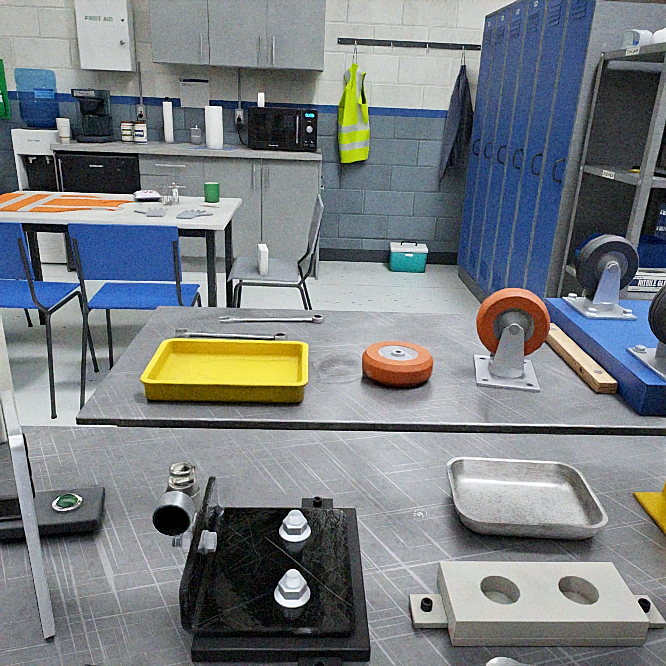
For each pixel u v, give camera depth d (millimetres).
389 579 494
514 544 539
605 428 751
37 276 3378
